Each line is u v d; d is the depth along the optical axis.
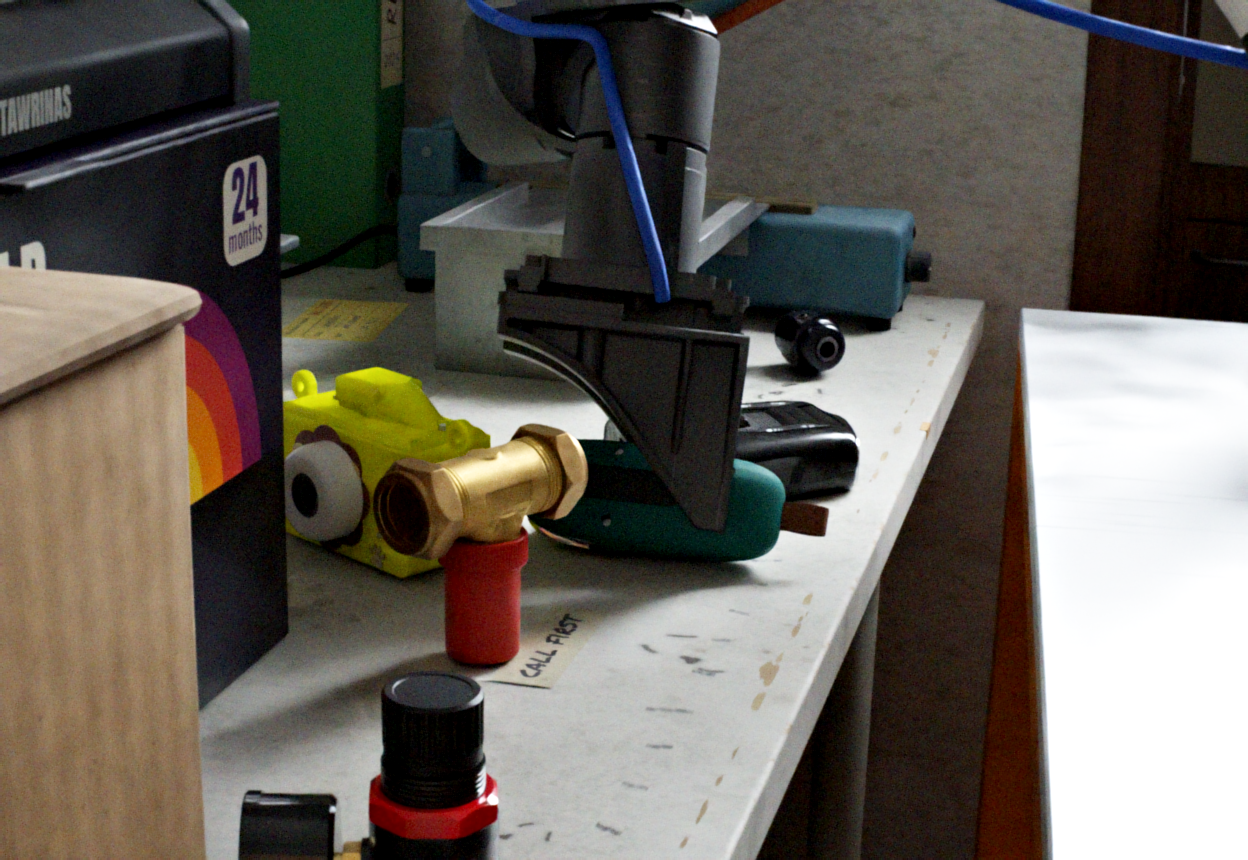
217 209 0.670
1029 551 0.927
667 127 0.836
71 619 0.253
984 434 1.496
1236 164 3.044
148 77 0.635
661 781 0.653
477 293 1.133
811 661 0.753
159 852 0.283
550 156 0.891
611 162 0.836
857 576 0.843
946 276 1.473
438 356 1.149
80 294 0.266
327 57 1.382
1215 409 1.048
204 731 0.678
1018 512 1.266
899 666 1.559
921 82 1.442
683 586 0.827
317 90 1.390
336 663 0.739
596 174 0.839
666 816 0.629
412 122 1.550
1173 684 0.694
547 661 0.745
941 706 1.559
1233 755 0.638
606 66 0.833
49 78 0.573
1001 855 1.328
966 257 1.466
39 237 0.561
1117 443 0.982
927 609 1.542
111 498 0.261
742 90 1.478
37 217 0.559
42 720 0.248
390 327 1.248
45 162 0.567
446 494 0.700
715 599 0.813
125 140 0.610
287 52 1.389
